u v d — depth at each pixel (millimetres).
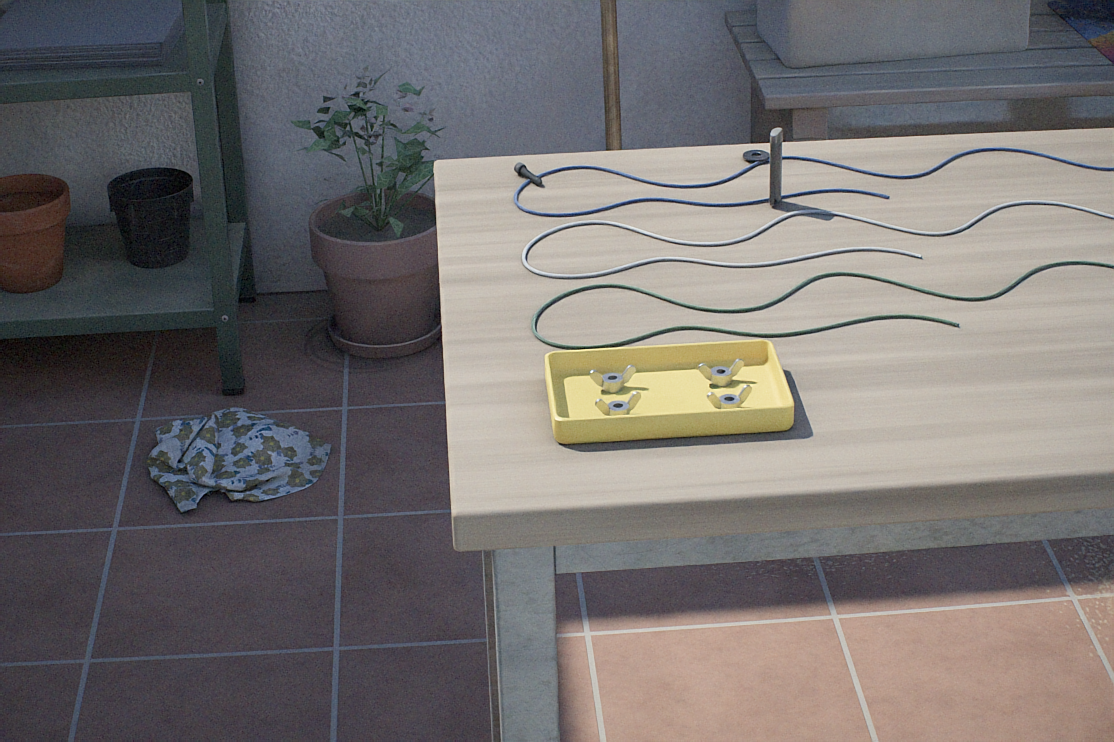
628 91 3240
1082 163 1779
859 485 1313
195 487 2786
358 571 2616
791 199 1726
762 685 2372
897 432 1372
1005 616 2474
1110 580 2532
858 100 2817
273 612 2539
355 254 3040
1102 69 2870
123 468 2866
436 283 3148
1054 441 1353
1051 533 1380
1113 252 1614
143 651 2471
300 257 3332
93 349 3197
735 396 1399
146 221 3069
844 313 1533
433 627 2501
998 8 2909
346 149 3255
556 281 1598
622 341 1498
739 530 1318
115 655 2464
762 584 2559
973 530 1375
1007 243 1635
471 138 3259
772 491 1311
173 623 2523
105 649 2476
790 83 2847
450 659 2440
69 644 2487
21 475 2856
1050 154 1800
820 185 1751
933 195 1725
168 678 2420
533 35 3190
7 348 3210
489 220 1707
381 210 3198
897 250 1623
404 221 3159
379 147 3257
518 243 1664
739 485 1319
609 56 2983
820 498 1311
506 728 1414
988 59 2917
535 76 3220
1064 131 1848
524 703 1405
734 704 2342
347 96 3216
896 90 2815
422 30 3176
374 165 3164
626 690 2374
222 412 2959
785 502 1311
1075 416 1382
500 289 1589
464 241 1671
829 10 2873
